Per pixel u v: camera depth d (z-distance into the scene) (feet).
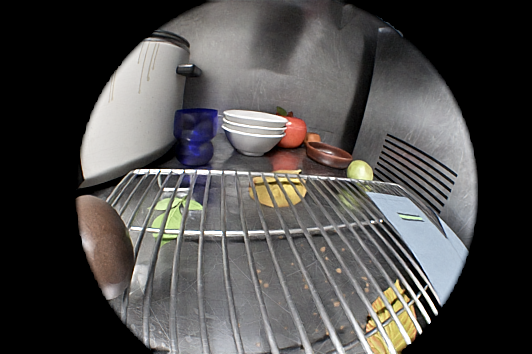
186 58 0.743
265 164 1.185
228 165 1.063
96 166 0.451
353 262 0.556
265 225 0.486
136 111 0.546
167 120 0.797
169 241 0.477
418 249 0.472
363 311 0.378
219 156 1.169
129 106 0.495
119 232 0.177
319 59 1.585
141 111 0.575
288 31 1.321
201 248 0.367
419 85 1.011
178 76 0.737
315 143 1.684
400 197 0.872
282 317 0.356
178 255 0.332
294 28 1.304
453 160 0.820
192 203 0.668
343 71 1.713
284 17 1.194
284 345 0.285
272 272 0.479
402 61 1.101
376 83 1.601
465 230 0.667
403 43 0.952
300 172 1.181
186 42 0.667
